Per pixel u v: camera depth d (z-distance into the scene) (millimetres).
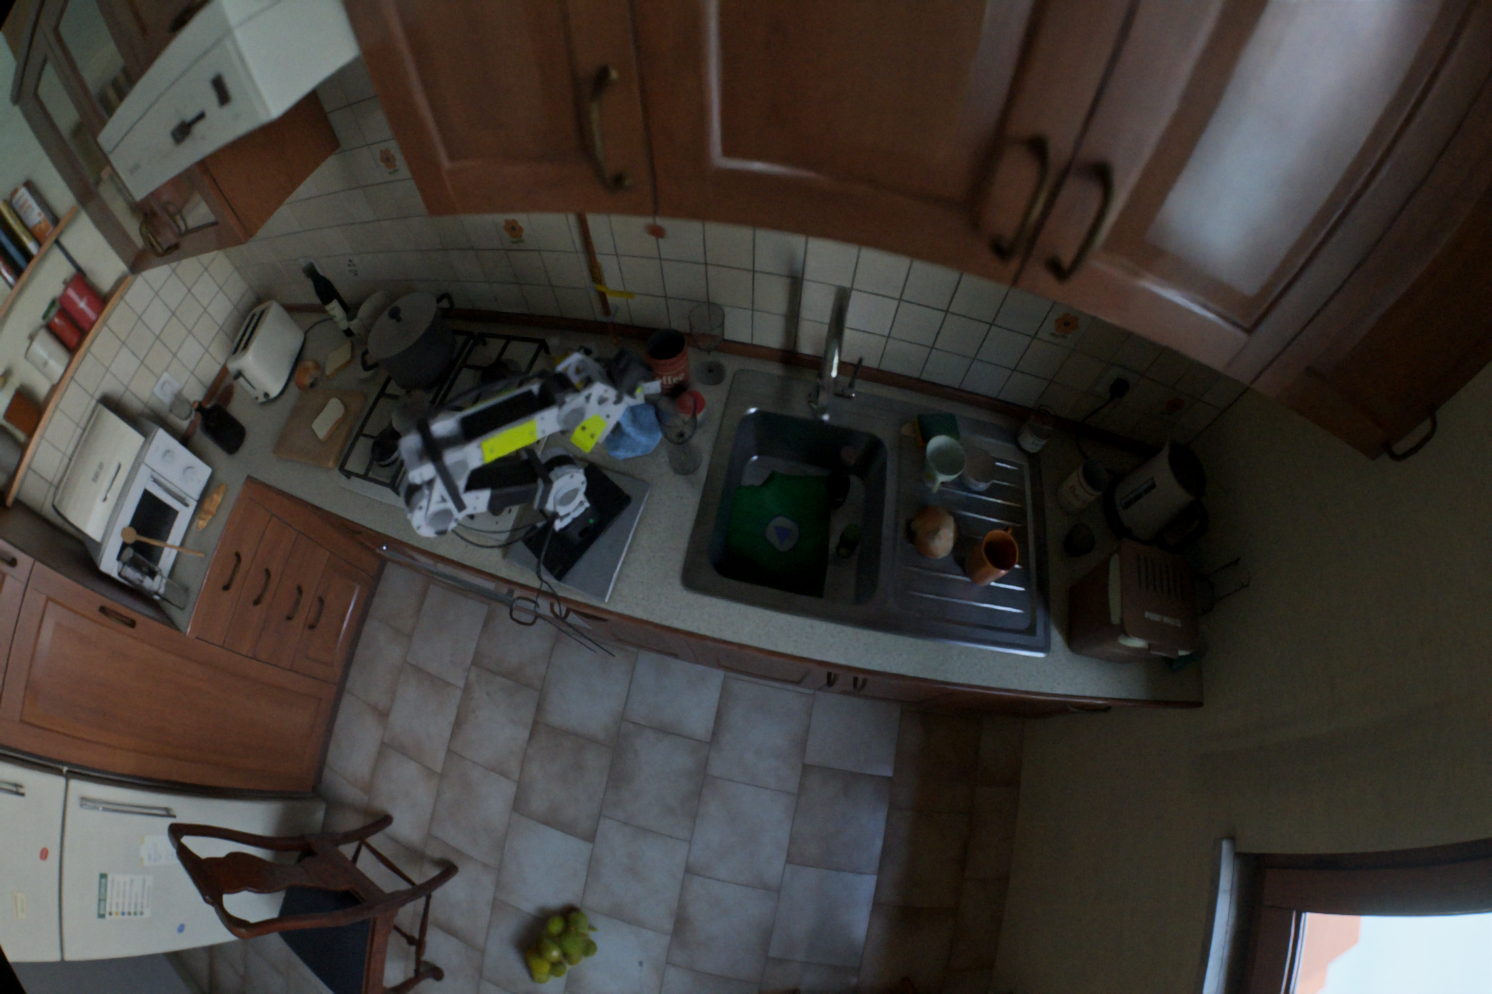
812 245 823
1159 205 315
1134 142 279
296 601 1180
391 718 1454
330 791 1278
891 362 1030
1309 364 354
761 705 1586
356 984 676
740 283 933
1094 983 713
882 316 927
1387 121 117
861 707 1589
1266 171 232
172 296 787
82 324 428
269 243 936
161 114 182
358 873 899
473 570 858
